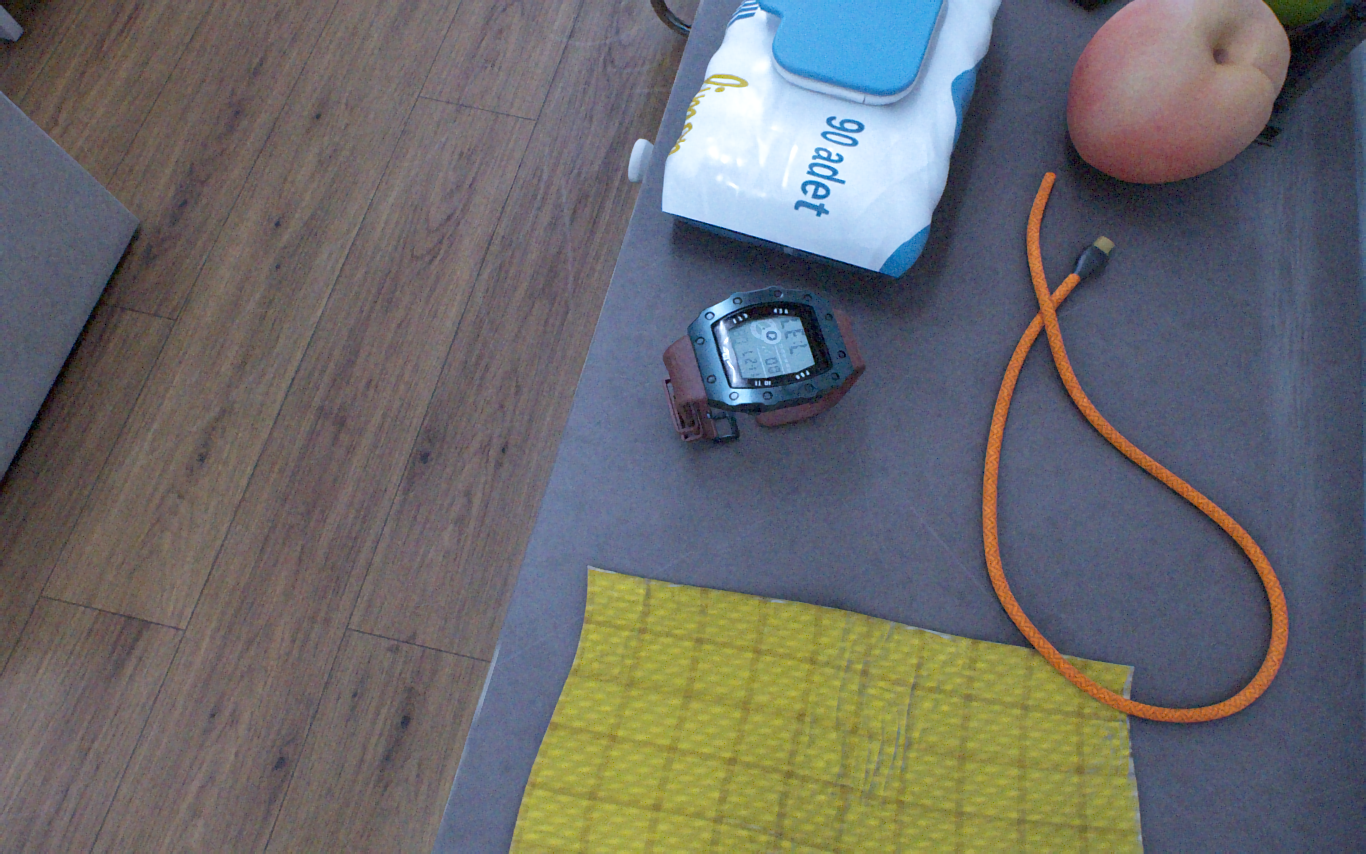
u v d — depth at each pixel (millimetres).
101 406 1128
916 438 333
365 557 1082
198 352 1160
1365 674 312
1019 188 373
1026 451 333
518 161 1284
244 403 1139
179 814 975
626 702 295
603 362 336
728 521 318
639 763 288
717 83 328
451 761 1009
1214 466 335
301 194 1247
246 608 1054
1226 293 361
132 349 1156
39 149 1004
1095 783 293
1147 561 321
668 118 375
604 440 326
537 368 1177
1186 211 374
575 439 325
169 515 1086
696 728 292
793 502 322
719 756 288
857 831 285
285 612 1055
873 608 310
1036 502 327
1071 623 312
